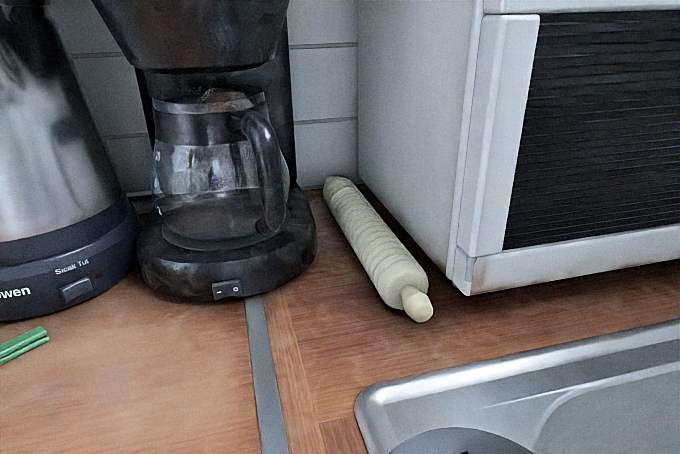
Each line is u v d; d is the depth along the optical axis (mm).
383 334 369
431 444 258
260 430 286
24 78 345
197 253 406
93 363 345
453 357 344
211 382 326
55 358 351
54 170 373
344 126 637
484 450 255
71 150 384
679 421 354
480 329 373
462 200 352
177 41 327
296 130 623
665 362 331
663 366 328
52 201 375
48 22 368
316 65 592
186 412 302
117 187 441
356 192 538
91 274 407
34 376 334
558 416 306
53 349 361
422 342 360
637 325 373
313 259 459
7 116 343
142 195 596
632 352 341
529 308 397
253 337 367
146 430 290
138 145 578
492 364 328
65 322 392
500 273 367
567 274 387
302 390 317
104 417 299
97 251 408
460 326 376
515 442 254
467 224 350
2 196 353
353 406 304
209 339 368
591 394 314
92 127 412
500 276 369
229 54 345
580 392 311
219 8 318
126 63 536
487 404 300
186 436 285
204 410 303
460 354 347
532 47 289
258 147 346
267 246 416
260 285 408
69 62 391
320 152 645
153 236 439
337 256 485
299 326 381
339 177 580
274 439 280
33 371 339
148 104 483
